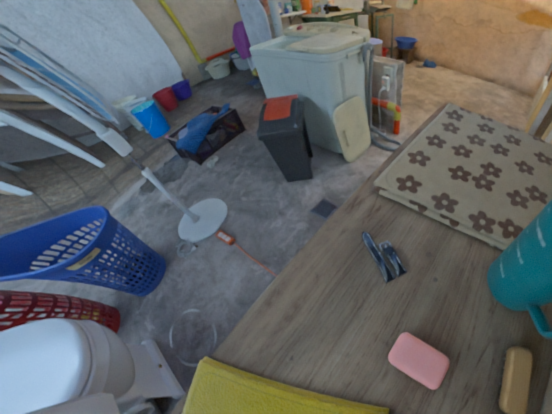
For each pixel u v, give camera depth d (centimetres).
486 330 32.3
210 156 166.0
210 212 130.1
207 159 163.9
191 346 91.2
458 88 259.5
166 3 187.2
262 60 122.6
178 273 110.2
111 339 58.1
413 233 40.9
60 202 133.3
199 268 113.1
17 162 157.6
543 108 166.8
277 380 27.0
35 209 127.7
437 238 40.7
